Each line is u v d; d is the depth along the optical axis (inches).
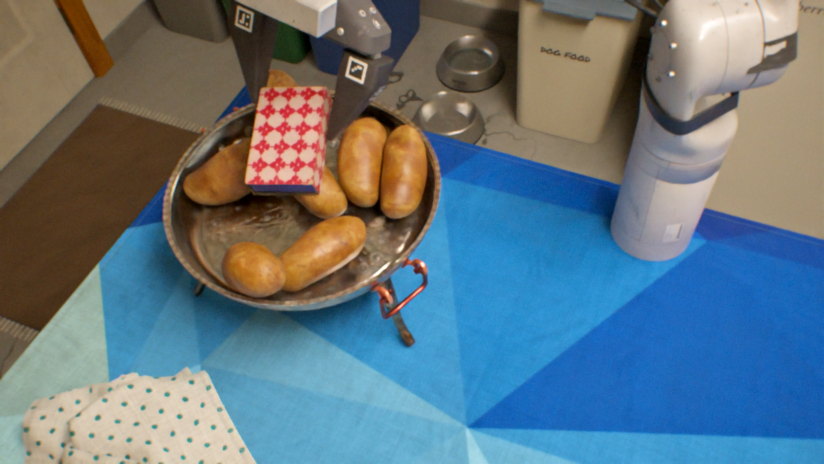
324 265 29.15
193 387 31.96
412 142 31.36
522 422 30.92
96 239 79.13
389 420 31.43
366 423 31.43
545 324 33.51
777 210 64.28
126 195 82.47
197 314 35.31
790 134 57.92
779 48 25.44
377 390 32.27
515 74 89.17
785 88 55.09
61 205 82.33
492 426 30.92
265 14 26.43
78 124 89.95
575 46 71.86
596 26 69.06
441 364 32.75
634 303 33.79
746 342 32.28
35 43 84.94
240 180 31.96
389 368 32.84
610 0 67.83
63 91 90.55
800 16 50.57
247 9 26.52
